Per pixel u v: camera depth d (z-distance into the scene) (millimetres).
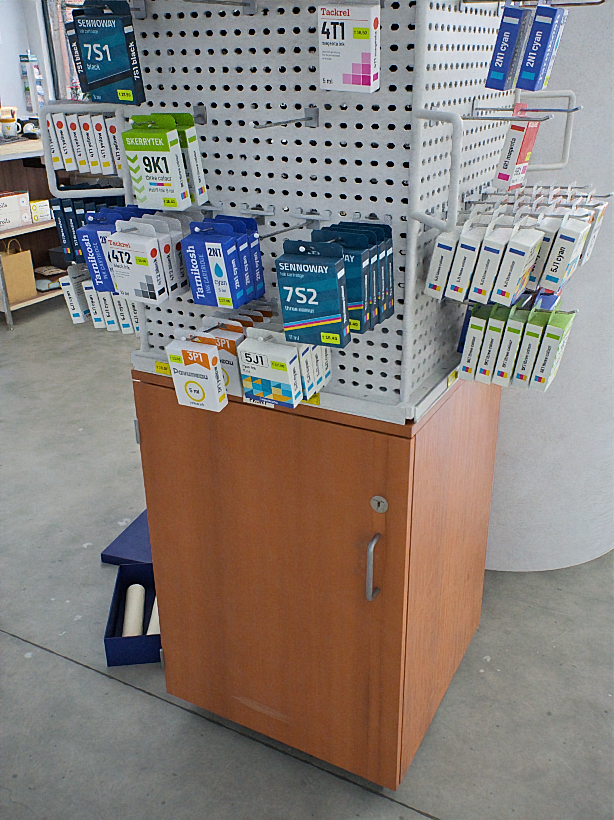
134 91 1130
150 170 1105
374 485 1254
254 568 1456
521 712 1744
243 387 1185
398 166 1066
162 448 1456
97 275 1209
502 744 1664
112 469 2808
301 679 1506
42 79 10695
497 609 2067
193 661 1646
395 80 1026
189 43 1149
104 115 1305
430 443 1282
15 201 4255
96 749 1667
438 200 1167
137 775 1605
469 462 1543
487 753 1643
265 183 1174
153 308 1371
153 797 1557
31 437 3059
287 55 1084
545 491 2113
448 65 1100
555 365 1215
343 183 1113
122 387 3520
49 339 4148
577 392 2003
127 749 1665
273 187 1170
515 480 2101
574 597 2110
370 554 1261
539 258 1135
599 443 2093
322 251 960
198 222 1100
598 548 2262
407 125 1543
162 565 1581
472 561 1733
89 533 2427
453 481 1459
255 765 1622
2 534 2431
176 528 1519
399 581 1302
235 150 1177
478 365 1241
